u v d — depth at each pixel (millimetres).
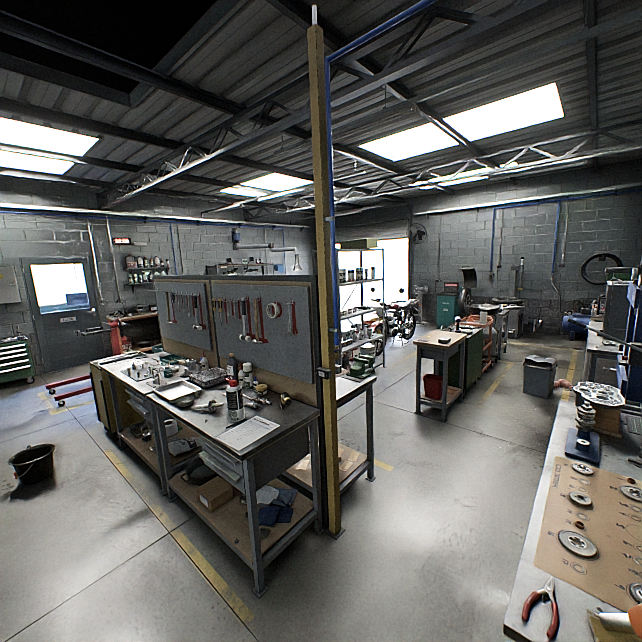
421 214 8276
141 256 6763
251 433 1747
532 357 4050
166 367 2678
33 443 3414
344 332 4891
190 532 2190
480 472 2662
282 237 9719
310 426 2000
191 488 2350
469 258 7756
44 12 2028
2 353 4905
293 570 1889
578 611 823
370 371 5133
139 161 4617
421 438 3194
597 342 3216
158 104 3018
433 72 2686
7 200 5171
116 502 2501
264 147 4271
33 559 2036
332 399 1941
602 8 2049
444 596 1710
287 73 2669
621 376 2377
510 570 1834
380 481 2607
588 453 1429
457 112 3466
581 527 1059
